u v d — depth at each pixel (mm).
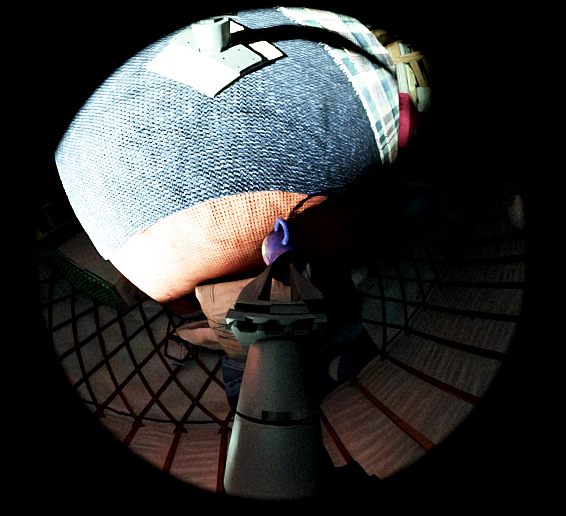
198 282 304
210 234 223
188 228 190
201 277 296
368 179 251
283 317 60
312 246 384
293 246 203
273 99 62
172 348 442
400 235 450
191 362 448
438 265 433
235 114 71
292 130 121
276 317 60
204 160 112
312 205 271
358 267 664
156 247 168
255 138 119
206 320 422
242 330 60
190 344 582
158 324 518
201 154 102
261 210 234
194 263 255
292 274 121
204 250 243
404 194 334
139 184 62
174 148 68
